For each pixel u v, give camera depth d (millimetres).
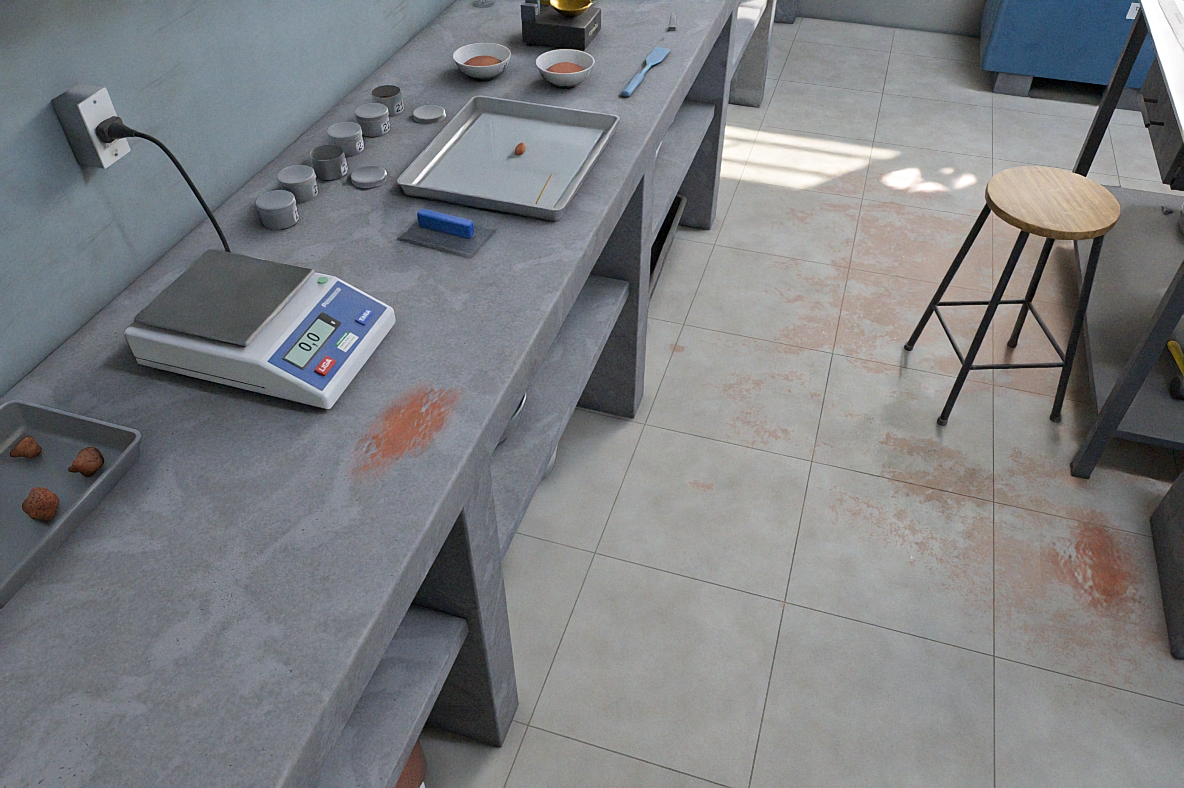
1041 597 2037
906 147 3536
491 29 2119
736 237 3087
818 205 3233
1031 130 3633
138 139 1361
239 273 1270
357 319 1256
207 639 948
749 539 2158
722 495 2257
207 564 1017
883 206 3226
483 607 1463
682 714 1838
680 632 1976
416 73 1947
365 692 1379
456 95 1869
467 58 1949
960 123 3679
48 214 1234
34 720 884
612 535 2168
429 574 1417
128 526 1057
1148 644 1950
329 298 1263
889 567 2098
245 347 1179
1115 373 2313
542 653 1940
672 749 1785
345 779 1282
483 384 1232
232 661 929
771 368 2601
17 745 865
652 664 1920
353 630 955
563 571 2093
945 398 2508
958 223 3145
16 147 1166
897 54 4170
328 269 1427
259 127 1629
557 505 2236
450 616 1475
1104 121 2819
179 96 1423
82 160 1258
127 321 1334
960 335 2705
